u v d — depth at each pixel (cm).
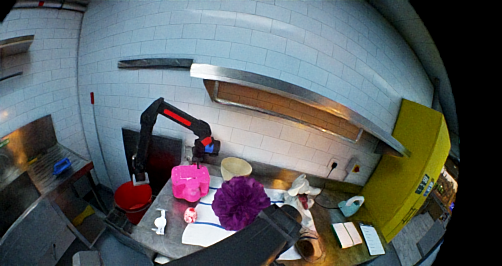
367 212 62.4
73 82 83.9
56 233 42.7
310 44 51.6
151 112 50.6
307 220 56.2
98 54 73.7
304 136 76.9
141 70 76.9
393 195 43.7
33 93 44.7
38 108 54.2
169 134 95.1
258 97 73.1
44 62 43.9
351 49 43.4
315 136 75.0
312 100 39.6
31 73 35.7
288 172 87.6
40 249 26.2
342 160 76.7
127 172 124.6
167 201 62.6
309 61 56.6
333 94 60.7
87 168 71.2
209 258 9.4
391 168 51.1
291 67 61.1
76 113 99.6
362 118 35.8
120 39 67.1
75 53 71.4
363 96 53.7
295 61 58.9
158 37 65.2
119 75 80.5
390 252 67.2
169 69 74.4
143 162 63.5
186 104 83.0
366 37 33.8
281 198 72.4
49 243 34.8
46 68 48.6
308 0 37.2
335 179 84.6
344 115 38.2
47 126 67.0
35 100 48.9
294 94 40.4
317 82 60.7
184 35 63.2
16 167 36.6
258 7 48.2
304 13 43.0
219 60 67.6
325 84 59.7
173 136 95.2
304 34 49.8
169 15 57.4
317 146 77.5
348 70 50.6
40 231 30.8
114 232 88.0
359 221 55.6
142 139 57.3
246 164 83.6
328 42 47.3
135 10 55.7
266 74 66.2
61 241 45.5
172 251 41.8
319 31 45.9
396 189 42.0
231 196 53.7
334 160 77.5
